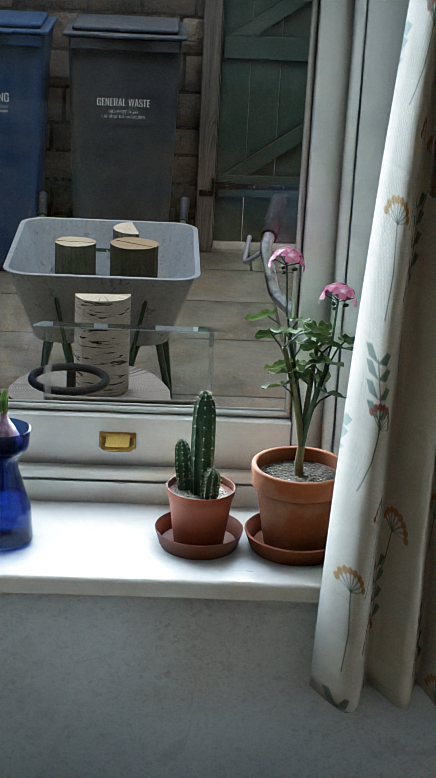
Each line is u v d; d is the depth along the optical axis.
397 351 1.731
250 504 2.152
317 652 1.924
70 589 1.930
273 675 2.020
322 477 2.002
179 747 2.055
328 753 2.064
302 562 1.980
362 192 2.001
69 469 2.130
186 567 1.966
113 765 2.062
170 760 2.061
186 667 2.012
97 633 1.991
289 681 2.024
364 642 1.876
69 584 1.927
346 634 1.864
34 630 1.987
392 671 1.911
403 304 1.712
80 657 2.003
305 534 1.983
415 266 1.750
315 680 1.936
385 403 1.741
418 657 1.955
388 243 1.697
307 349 2.000
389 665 1.915
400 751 2.066
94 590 1.931
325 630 1.901
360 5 1.919
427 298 1.737
